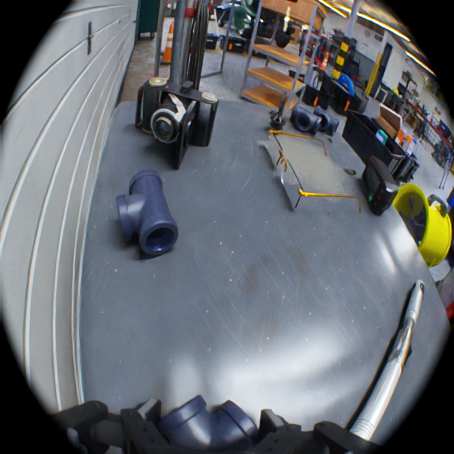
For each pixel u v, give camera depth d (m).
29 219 0.256
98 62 0.725
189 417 0.100
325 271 0.234
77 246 0.527
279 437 0.068
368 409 0.126
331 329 0.192
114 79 1.272
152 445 0.053
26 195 0.246
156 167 0.279
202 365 0.156
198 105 0.279
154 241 0.203
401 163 1.570
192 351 0.161
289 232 0.258
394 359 0.155
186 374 0.150
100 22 0.617
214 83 2.039
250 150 0.347
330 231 0.276
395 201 1.042
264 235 0.247
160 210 0.189
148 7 2.911
